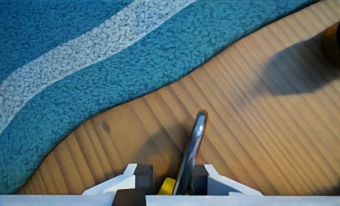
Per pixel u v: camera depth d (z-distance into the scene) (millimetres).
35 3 141
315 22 110
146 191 85
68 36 130
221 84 114
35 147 120
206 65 117
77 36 130
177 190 77
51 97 125
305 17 112
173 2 122
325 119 102
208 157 110
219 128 111
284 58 110
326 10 110
